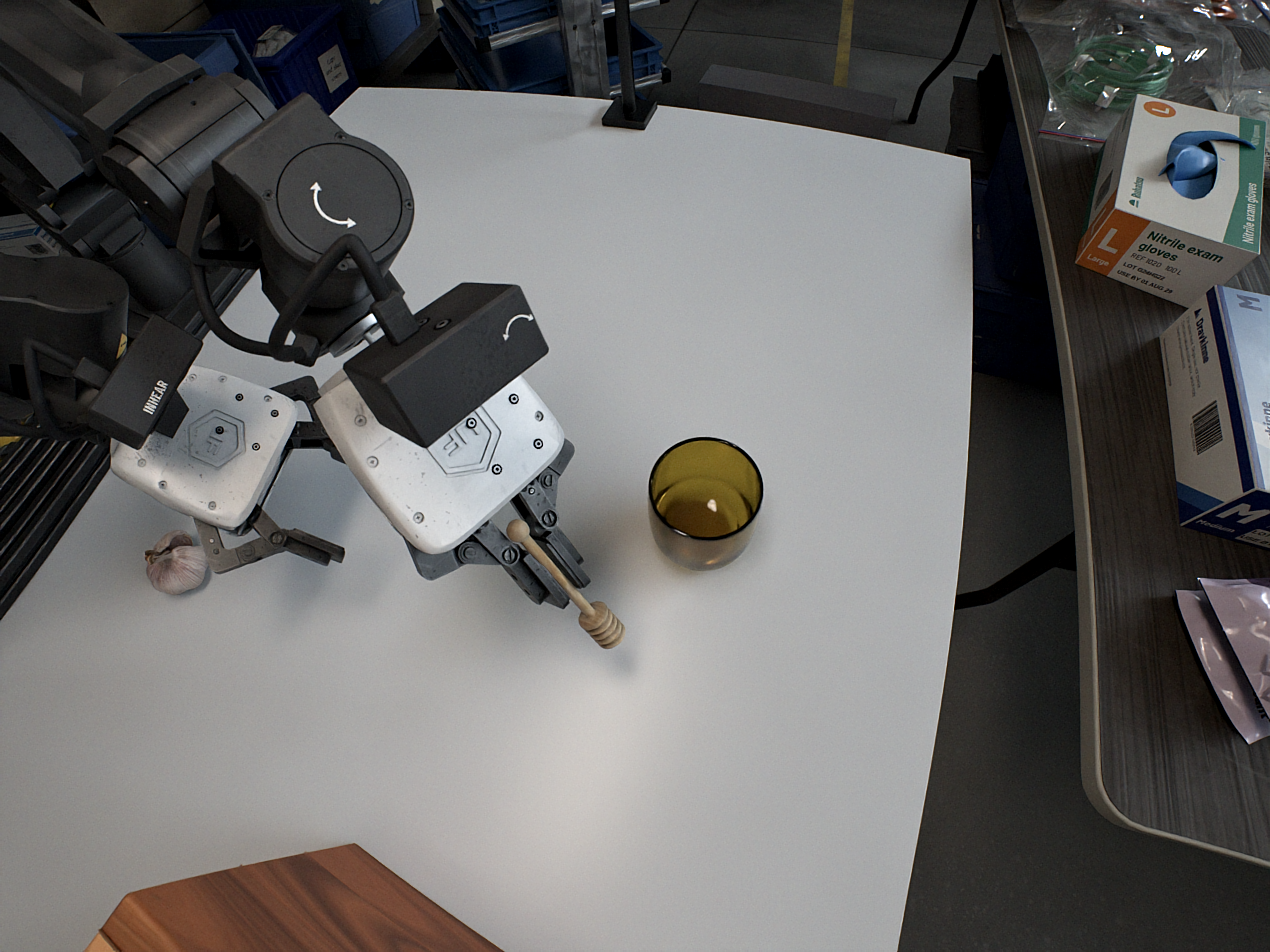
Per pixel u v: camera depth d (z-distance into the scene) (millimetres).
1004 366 1313
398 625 454
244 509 359
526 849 370
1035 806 921
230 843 379
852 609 431
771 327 565
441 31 1479
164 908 205
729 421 518
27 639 467
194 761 408
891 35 2212
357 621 457
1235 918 816
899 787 368
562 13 1029
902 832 354
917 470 481
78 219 478
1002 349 1263
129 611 474
